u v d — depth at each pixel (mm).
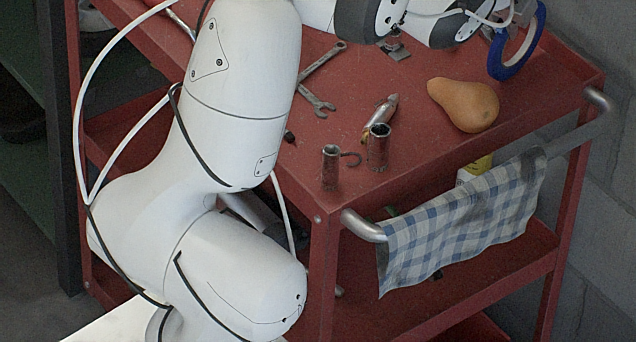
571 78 2499
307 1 1749
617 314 2755
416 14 2021
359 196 2265
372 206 2298
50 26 2778
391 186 2297
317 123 2411
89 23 3022
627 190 2604
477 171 2665
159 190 1798
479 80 2488
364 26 1737
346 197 2312
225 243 1808
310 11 1755
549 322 2811
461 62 2514
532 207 2379
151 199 1805
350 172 2345
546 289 2793
